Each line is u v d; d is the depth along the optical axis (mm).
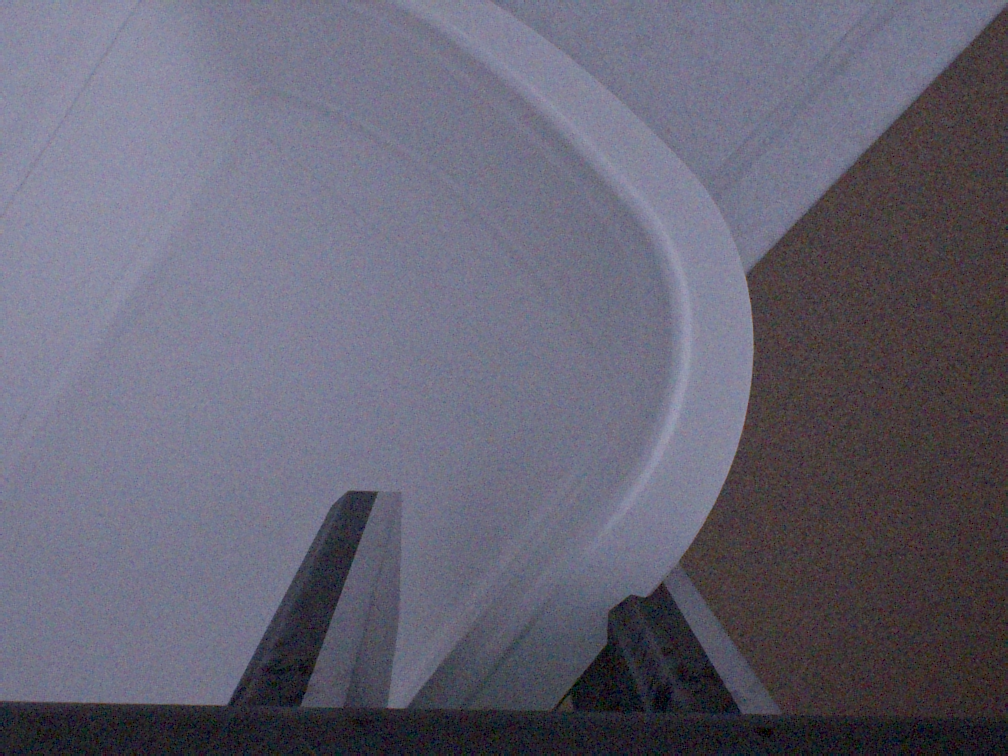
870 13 184
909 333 934
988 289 925
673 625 66
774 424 951
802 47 184
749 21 183
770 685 1002
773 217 190
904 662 996
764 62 185
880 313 930
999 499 964
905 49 184
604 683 72
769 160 188
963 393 944
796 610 986
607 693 71
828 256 920
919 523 969
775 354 938
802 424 951
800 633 991
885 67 185
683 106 186
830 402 946
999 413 948
